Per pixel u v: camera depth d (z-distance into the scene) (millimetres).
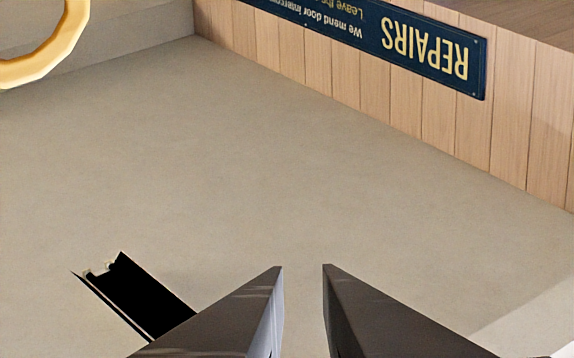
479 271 3634
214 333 153
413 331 151
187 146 4562
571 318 3001
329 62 4879
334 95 4930
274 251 3797
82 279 3568
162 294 3460
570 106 3785
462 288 3547
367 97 4736
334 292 171
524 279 3578
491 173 4241
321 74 4959
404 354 142
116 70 5357
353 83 4785
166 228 3962
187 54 5512
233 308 164
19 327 3422
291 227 3940
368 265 3695
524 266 3649
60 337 3371
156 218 4029
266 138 4605
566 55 3722
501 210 3994
